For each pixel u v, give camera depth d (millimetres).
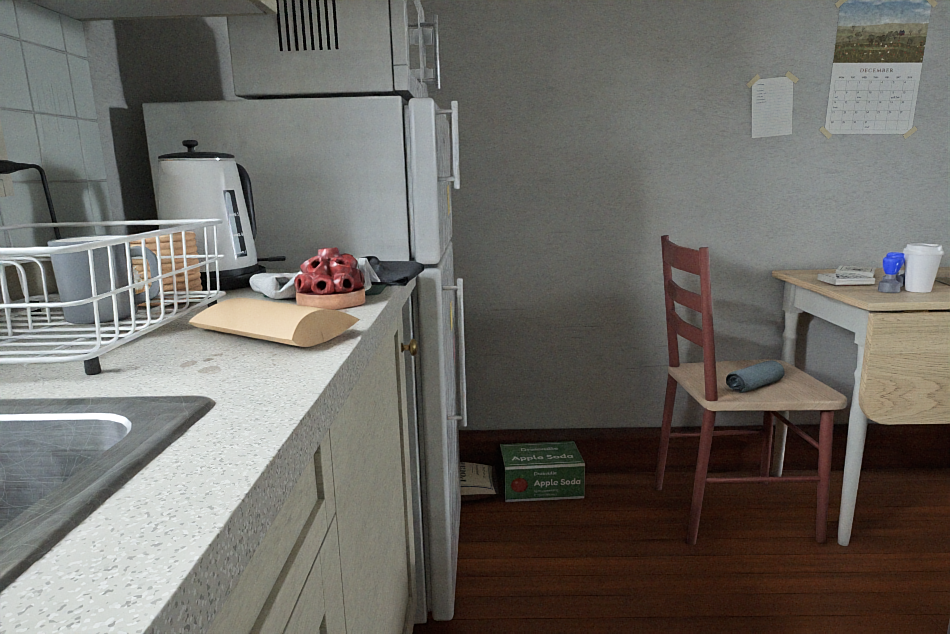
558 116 2002
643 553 1786
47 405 501
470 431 2249
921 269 1655
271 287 890
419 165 1232
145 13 1098
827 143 2008
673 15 1928
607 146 2021
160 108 1215
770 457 2241
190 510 341
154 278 672
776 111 1986
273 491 401
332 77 1239
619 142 2017
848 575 1668
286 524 540
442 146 1432
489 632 1495
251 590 458
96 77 1188
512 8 1930
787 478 1777
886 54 1942
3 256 723
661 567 1721
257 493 373
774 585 1636
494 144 2025
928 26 1923
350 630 740
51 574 288
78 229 1116
